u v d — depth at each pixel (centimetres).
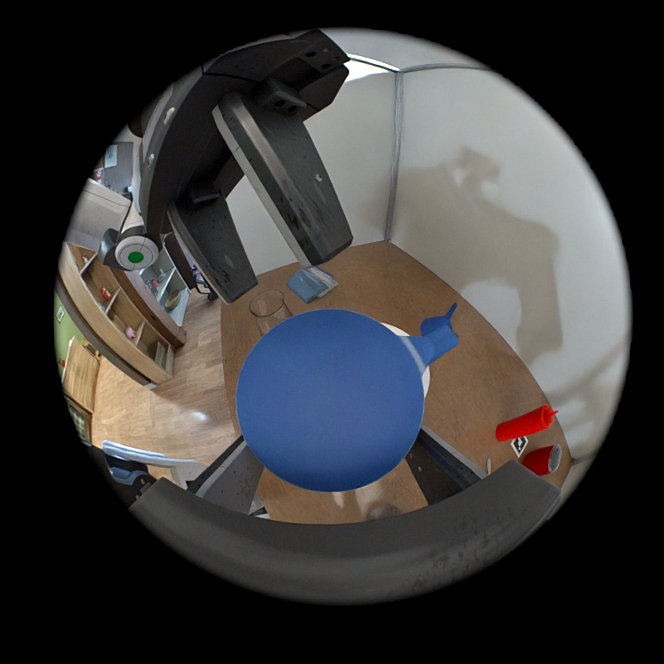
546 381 28.1
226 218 6.6
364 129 39.7
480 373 38.0
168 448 61.2
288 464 5.1
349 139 41.8
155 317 91.2
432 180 46.4
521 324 37.0
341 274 65.4
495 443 24.6
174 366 109.0
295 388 6.8
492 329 47.7
